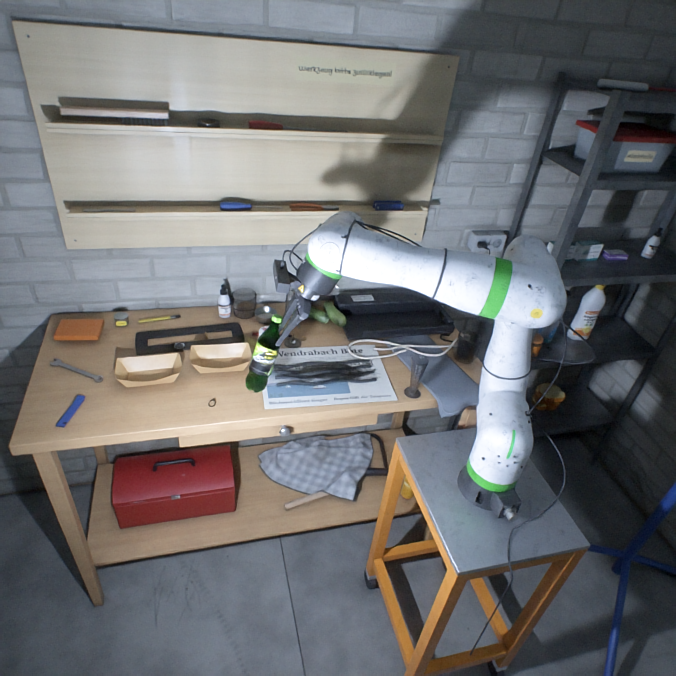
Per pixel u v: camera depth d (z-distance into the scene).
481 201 1.879
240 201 1.636
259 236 1.725
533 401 2.491
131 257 1.680
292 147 1.575
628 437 2.469
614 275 1.879
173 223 1.625
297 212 1.619
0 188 1.460
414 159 1.698
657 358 2.279
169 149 1.490
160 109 1.422
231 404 1.462
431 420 2.579
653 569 2.185
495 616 1.740
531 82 1.661
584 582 2.104
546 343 2.171
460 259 1.024
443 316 1.885
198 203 1.607
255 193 1.633
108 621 1.802
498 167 1.813
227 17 1.347
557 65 1.644
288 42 1.403
